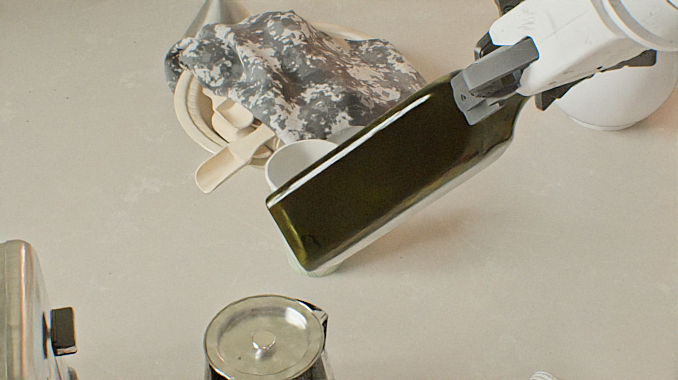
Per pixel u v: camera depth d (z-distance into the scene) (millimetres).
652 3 679
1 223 1312
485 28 1525
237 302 1051
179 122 1419
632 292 1214
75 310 1222
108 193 1339
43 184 1353
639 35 705
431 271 1243
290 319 1045
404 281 1235
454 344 1176
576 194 1314
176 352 1180
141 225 1303
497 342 1176
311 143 1219
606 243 1262
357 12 1558
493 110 823
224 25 1374
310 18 1552
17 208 1328
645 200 1304
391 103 1326
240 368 1010
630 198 1306
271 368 1009
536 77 760
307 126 1273
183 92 1363
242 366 1011
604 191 1315
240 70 1346
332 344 1181
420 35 1520
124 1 1593
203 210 1316
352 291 1228
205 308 1218
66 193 1342
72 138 1406
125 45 1526
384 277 1239
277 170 1215
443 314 1202
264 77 1303
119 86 1469
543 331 1183
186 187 1342
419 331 1188
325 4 1572
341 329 1194
